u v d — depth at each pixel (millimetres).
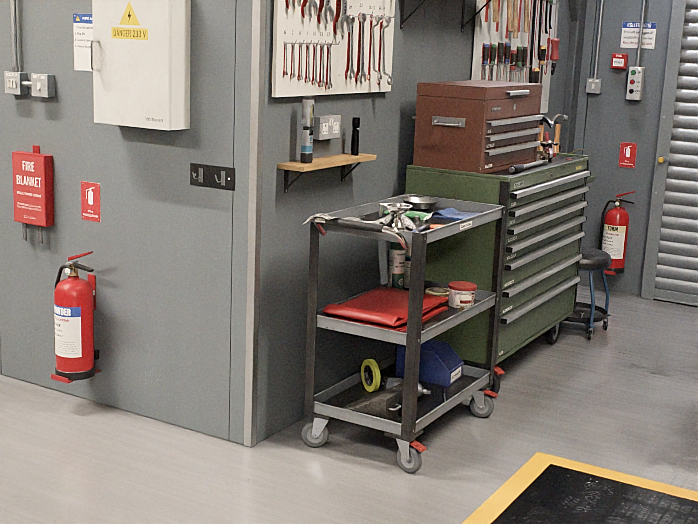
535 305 4477
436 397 3837
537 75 5500
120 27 3500
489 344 4043
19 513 3110
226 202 3539
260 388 3671
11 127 4027
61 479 3354
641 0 5895
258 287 3560
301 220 3744
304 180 3721
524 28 5203
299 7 3475
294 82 3516
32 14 3863
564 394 4376
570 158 4862
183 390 3794
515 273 4277
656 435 3958
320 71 3649
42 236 4043
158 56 3435
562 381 4544
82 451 3580
